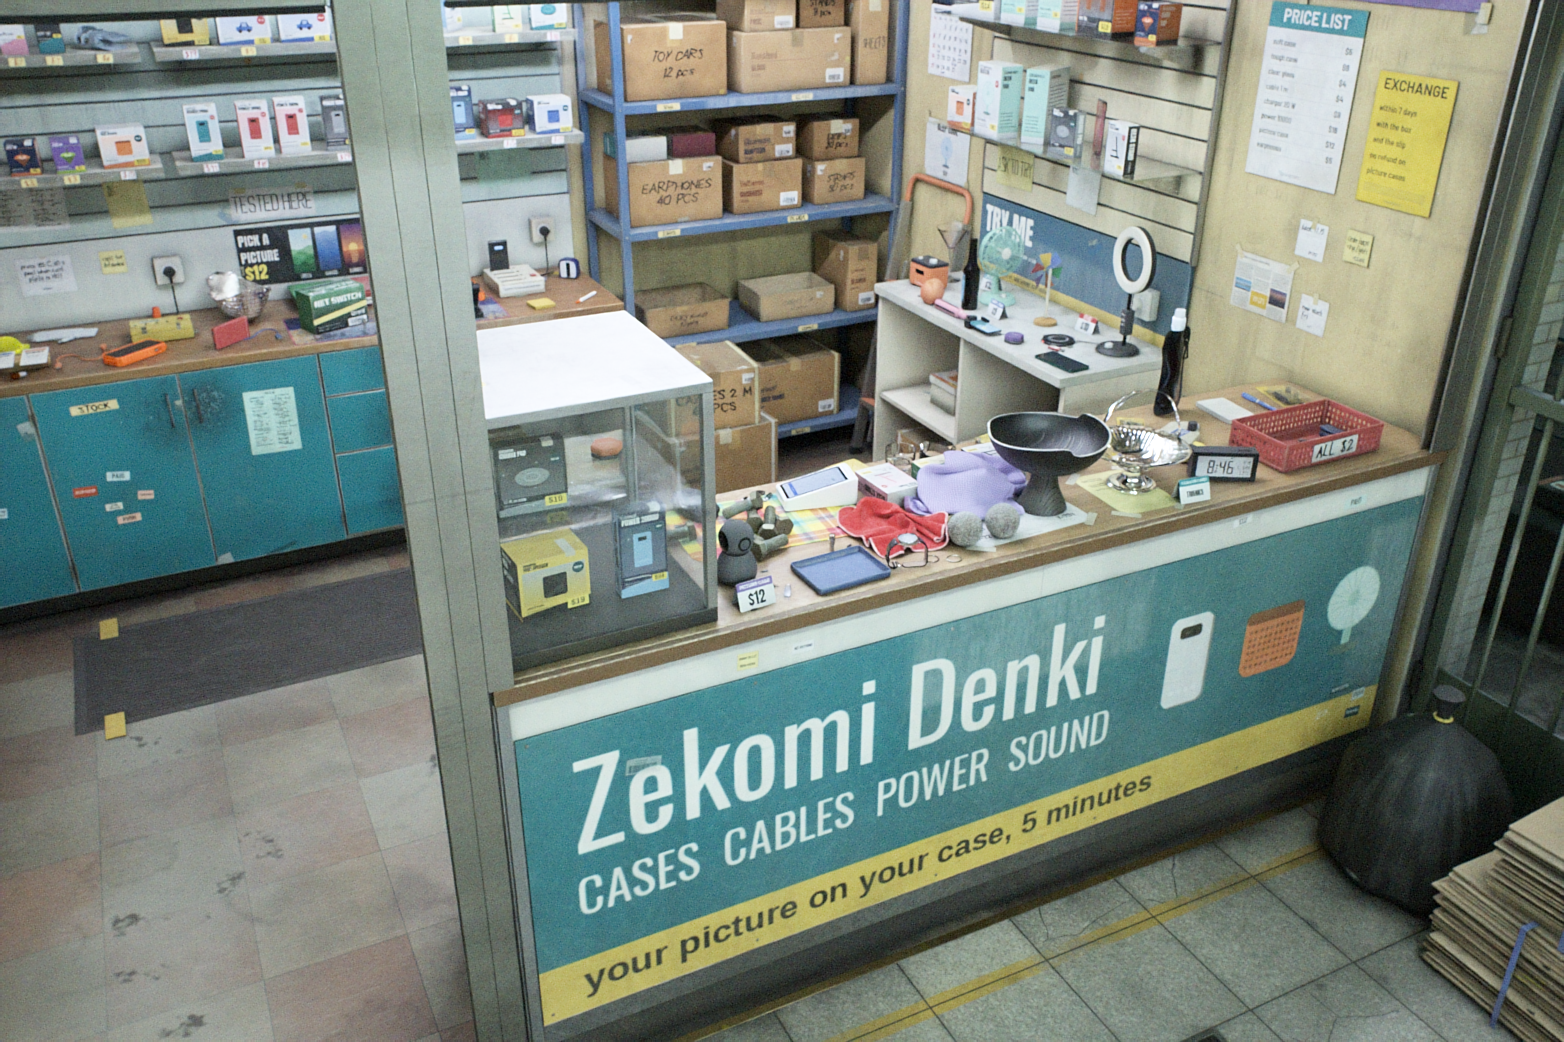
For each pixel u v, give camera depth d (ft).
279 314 14.402
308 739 11.684
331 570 14.486
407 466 6.273
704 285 16.837
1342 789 10.027
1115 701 9.496
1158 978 9.207
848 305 17.027
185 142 13.818
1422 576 10.537
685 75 14.817
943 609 8.375
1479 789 9.423
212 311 14.489
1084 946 9.474
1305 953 9.425
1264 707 10.355
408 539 6.527
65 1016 8.875
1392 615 10.638
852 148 16.361
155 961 9.317
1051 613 8.817
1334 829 10.082
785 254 17.648
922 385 15.411
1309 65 10.535
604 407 6.772
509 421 6.565
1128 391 12.380
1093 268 13.349
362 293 13.975
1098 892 9.971
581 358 7.304
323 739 11.684
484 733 7.085
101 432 12.934
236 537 13.965
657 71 14.649
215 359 13.135
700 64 14.847
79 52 12.491
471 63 14.793
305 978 9.179
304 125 13.644
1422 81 9.660
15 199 13.332
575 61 15.325
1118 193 12.780
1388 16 9.825
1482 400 9.815
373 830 10.584
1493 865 8.989
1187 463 9.741
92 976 9.191
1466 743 9.541
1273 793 10.941
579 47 15.215
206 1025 8.805
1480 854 9.483
